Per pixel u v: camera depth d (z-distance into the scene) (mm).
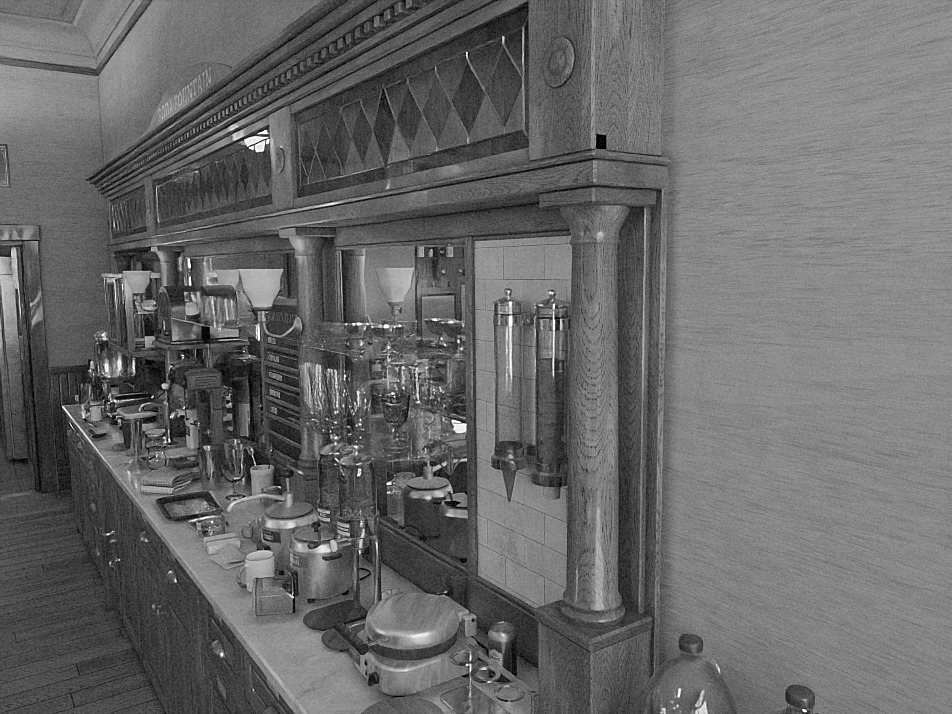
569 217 1366
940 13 996
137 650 3433
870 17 1071
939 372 1031
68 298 6350
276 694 1796
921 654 1079
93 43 6158
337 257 2520
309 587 2101
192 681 2555
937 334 1029
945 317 1019
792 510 1233
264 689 1886
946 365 1023
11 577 4612
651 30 1314
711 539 1374
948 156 1001
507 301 1642
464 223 1871
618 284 1450
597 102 1259
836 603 1181
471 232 1849
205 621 2337
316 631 1950
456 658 1681
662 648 1494
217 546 2497
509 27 1626
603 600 1428
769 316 1241
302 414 2561
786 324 1217
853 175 1108
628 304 1432
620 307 1450
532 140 1389
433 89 1976
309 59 2103
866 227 1098
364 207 1980
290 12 2813
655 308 1398
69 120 6238
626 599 1496
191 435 3819
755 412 1277
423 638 1639
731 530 1336
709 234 1327
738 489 1317
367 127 2301
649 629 1465
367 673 1673
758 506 1286
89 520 4634
